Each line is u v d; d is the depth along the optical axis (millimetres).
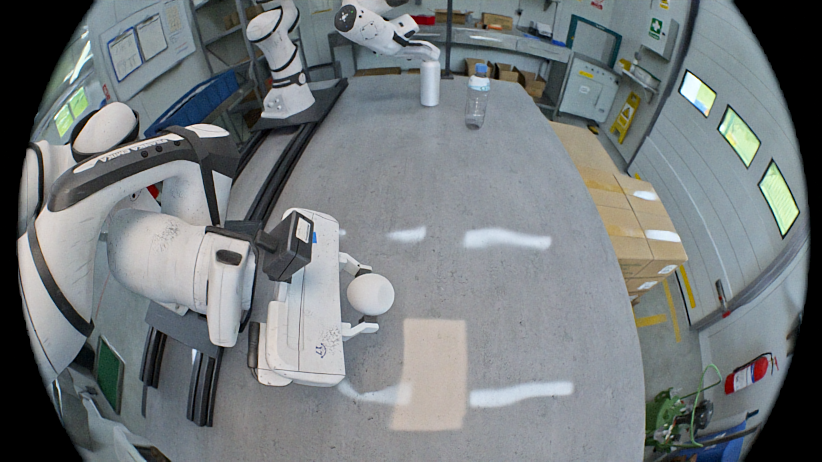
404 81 968
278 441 268
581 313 384
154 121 804
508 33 1697
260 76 1344
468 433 287
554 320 382
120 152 89
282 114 735
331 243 282
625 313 371
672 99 1046
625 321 362
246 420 280
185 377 301
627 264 678
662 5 610
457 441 281
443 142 672
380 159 631
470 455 266
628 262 669
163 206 181
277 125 702
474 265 450
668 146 1233
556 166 621
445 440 283
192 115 866
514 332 376
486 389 326
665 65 1021
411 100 841
